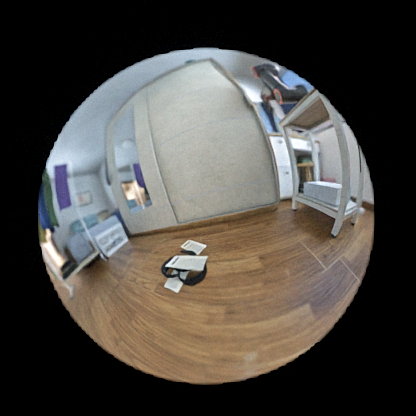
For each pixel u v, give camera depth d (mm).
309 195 316
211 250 449
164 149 538
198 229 741
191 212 735
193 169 589
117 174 650
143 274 348
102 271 336
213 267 337
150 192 688
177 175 622
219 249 438
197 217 745
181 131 463
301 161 460
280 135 396
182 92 248
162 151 546
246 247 386
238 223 636
